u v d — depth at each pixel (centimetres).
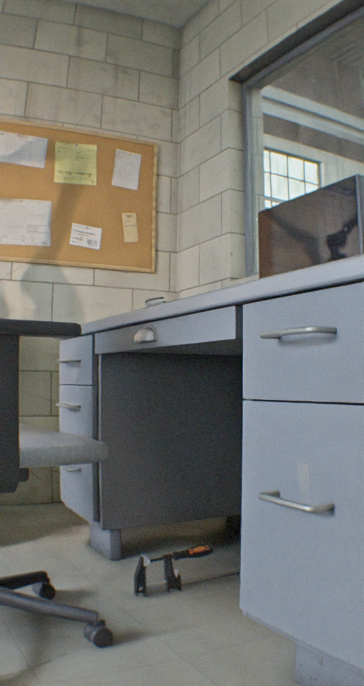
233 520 217.1
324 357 84.2
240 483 191.3
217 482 186.9
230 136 260.6
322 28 211.2
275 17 227.8
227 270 258.5
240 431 192.1
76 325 99.7
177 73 306.1
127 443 172.2
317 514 83.8
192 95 292.2
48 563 170.7
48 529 213.2
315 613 82.3
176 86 305.4
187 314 122.7
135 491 172.7
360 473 76.7
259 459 97.3
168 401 179.6
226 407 189.8
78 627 122.8
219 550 191.6
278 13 225.8
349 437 79.0
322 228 169.8
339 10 196.5
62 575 160.1
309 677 93.2
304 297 88.5
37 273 264.1
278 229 188.7
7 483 93.9
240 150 263.0
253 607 96.5
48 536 203.0
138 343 141.3
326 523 82.0
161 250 296.7
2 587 115.6
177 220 301.7
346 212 160.7
